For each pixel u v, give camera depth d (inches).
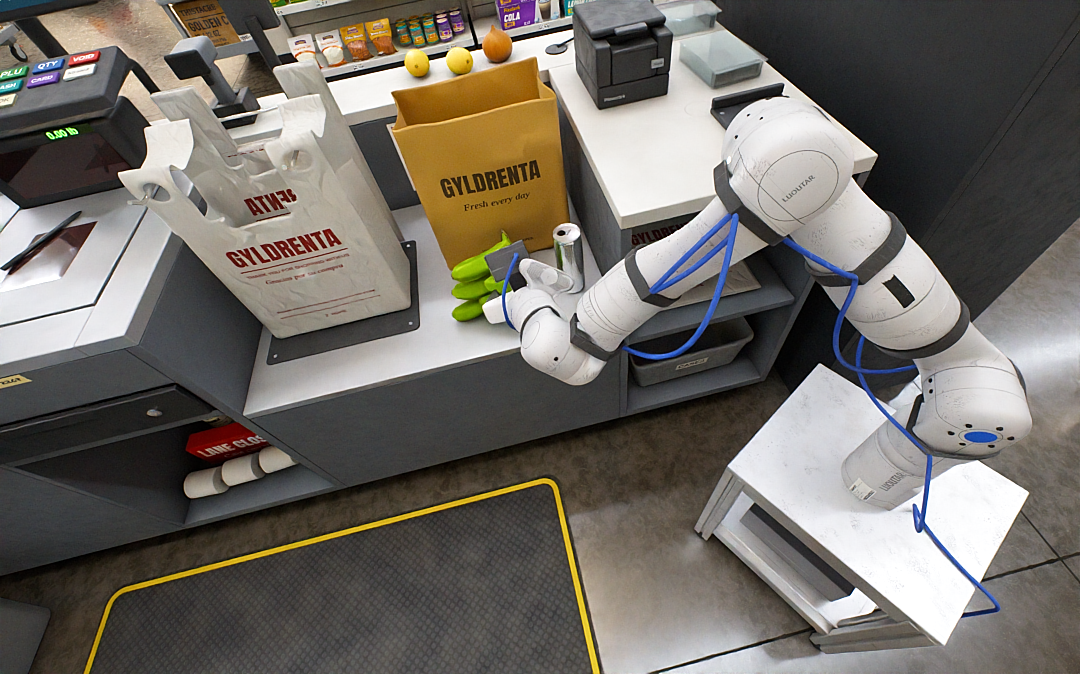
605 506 49.94
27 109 31.59
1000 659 38.79
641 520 48.66
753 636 41.64
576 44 38.41
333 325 40.27
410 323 39.66
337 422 39.94
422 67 42.87
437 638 43.97
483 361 37.68
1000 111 25.57
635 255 18.58
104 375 29.71
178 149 30.25
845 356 45.05
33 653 47.27
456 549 48.62
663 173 30.89
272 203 36.95
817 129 13.59
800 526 29.61
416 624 44.88
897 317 17.81
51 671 46.43
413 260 44.61
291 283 35.57
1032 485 46.43
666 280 17.74
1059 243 64.27
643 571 45.77
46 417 31.46
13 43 161.80
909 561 27.76
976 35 25.83
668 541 47.15
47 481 37.39
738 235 15.79
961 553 27.70
